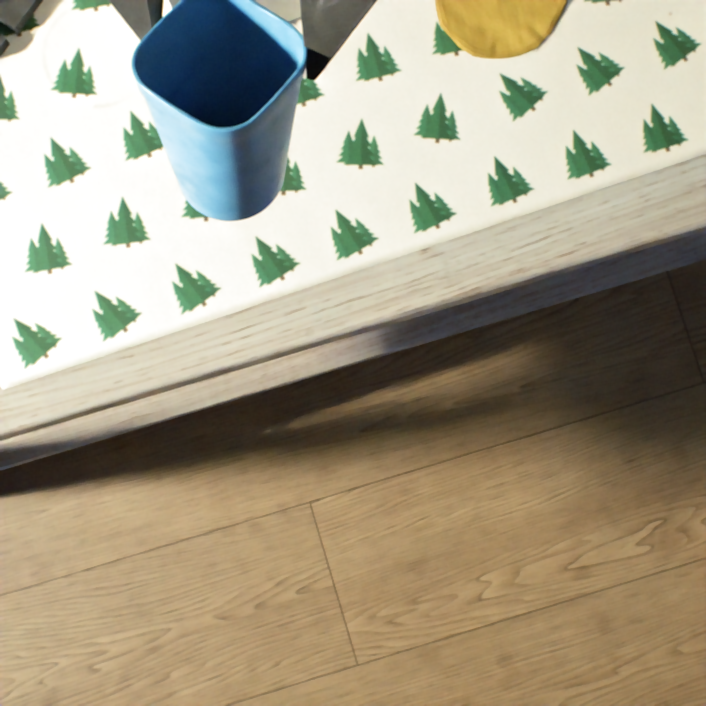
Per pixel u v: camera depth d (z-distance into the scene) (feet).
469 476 5.206
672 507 5.195
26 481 5.198
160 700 5.107
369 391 5.242
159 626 5.138
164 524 5.181
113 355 2.846
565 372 5.253
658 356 5.261
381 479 5.204
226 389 4.649
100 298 2.858
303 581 5.159
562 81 2.915
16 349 2.845
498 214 2.882
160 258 2.868
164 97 2.144
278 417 5.229
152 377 2.841
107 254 2.869
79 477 5.201
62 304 2.856
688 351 5.264
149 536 5.176
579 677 5.122
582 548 5.177
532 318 5.277
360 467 5.209
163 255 2.869
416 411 5.234
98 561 5.165
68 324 2.851
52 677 5.115
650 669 5.126
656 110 2.909
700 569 5.169
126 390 2.838
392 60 2.919
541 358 5.259
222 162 2.060
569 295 4.690
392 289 2.864
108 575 5.159
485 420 5.231
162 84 2.120
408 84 2.913
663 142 2.901
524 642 5.136
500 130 2.902
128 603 5.147
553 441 5.223
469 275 2.868
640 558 5.173
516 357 5.259
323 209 2.882
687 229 2.885
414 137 2.900
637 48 2.924
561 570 5.167
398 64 2.918
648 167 2.895
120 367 2.843
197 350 2.847
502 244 2.875
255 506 5.190
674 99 2.912
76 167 2.890
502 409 5.236
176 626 5.138
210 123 2.291
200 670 5.120
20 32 2.924
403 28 2.927
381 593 5.155
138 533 5.177
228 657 5.126
